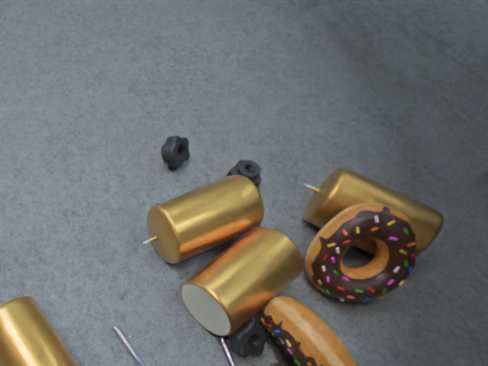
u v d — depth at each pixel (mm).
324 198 435
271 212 489
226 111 550
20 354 359
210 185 438
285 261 394
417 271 458
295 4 631
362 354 423
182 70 579
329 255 410
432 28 608
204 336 432
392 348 425
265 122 542
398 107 550
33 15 626
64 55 592
